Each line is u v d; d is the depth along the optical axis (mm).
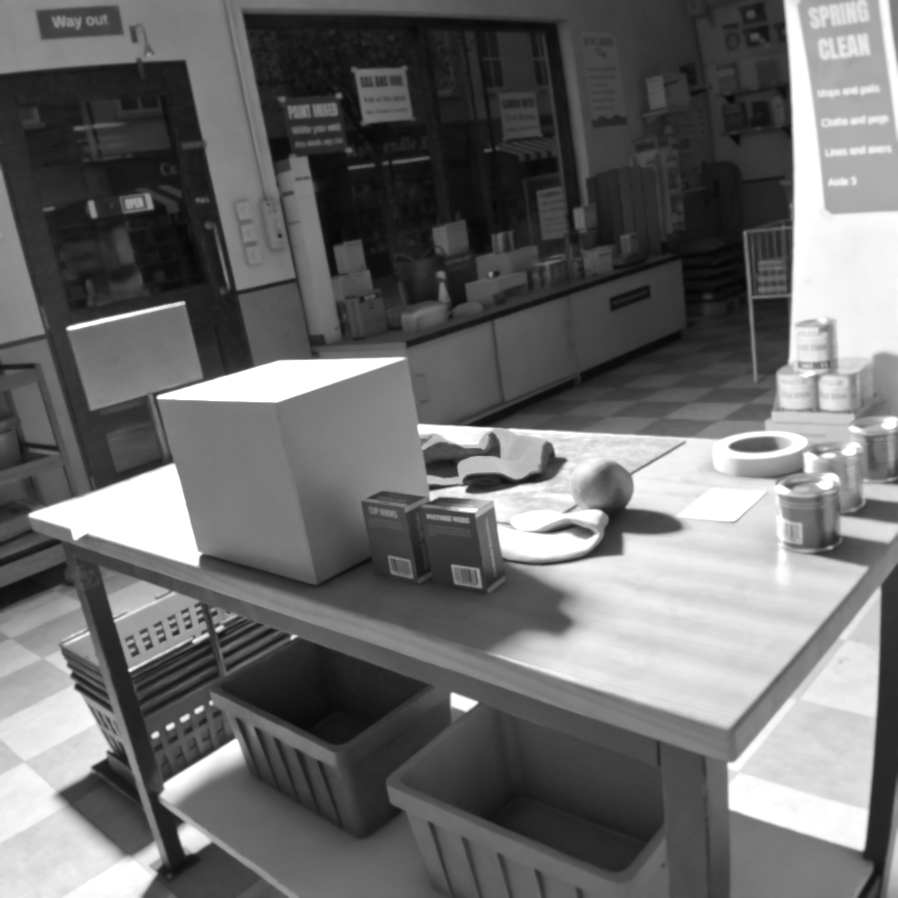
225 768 1730
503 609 828
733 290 6979
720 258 6767
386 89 5136
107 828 1907
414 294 4924
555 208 7062
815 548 817
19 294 3676
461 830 1167
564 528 1000
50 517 1495
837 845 1210
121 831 1888
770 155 7237
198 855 1765
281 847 1470
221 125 4256
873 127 2161
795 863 1201
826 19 2135
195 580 1129
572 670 701
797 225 2426
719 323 6486
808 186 2362
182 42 4064
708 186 7317
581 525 941
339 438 965
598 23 6289
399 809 1496
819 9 2137
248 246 4428
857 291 2362
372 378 990
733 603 757
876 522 854
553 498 1097
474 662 766
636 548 908
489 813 1421
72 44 3702
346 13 4803
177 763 1927
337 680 1818
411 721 1458
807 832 1488
